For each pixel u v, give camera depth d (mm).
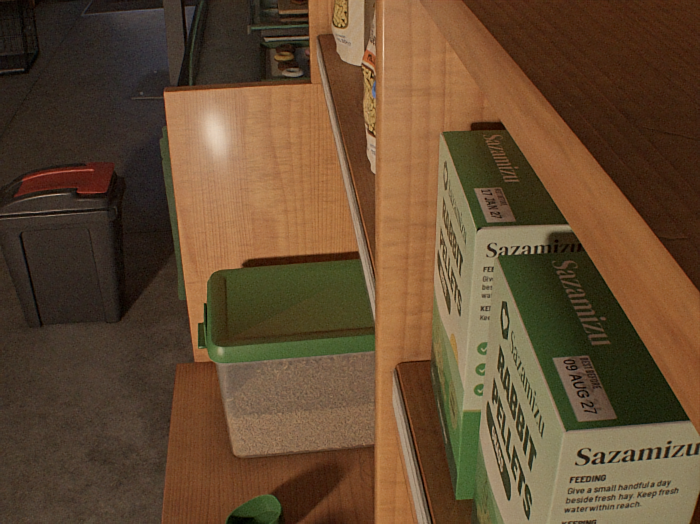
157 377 2797
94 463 2457
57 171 2923
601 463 277
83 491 2361
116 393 2727
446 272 463
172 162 1265
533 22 293
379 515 638
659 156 198
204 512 1157
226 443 1274
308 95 1235
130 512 2297
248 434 1226
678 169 192
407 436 514
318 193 1312
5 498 2328
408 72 473
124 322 3061
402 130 490
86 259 2926
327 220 1336
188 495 1184
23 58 5709
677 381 156
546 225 384
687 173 190
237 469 1228
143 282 3285
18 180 2931
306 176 1297
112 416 2633
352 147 860
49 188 2810
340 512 1157
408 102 482
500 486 359
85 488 2371
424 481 477
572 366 297
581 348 306
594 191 194
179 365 1434
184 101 1221
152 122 4654
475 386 425
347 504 1170
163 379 2788
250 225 1328
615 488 283
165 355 2897
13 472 2417
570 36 279
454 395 452
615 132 210
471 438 442
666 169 192
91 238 2868
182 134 1245
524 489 319
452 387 458
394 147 494
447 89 480
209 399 1360
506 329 344
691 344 150
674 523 295
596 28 288
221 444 1272
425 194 511
